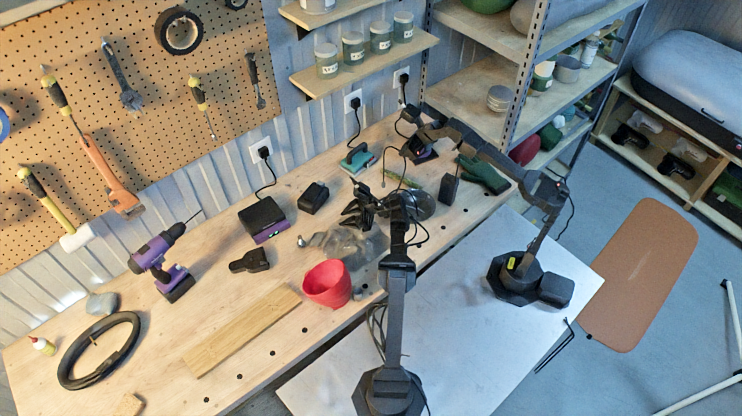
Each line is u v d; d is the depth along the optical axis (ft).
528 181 3.617
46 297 4.116
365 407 3.897
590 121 8.084
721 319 7.204
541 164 7.350
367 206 4.545
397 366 3.593
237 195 5.263
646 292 7.603
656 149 9.669
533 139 6.865
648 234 8.430
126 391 3.868
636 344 6.997
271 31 4.086
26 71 2.726
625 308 7.425
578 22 5.099
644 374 6.674
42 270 3.915
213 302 4.484
